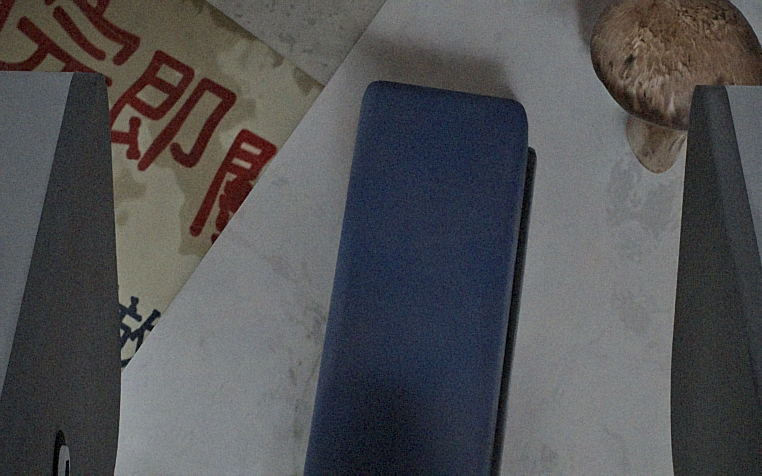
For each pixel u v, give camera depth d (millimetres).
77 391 127
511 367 579
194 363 591
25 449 109
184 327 596
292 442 580
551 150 614
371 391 551
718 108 132
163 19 641
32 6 645
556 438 577
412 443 544
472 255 565
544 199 607
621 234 601
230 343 593
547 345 588
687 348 138
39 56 638
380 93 587
